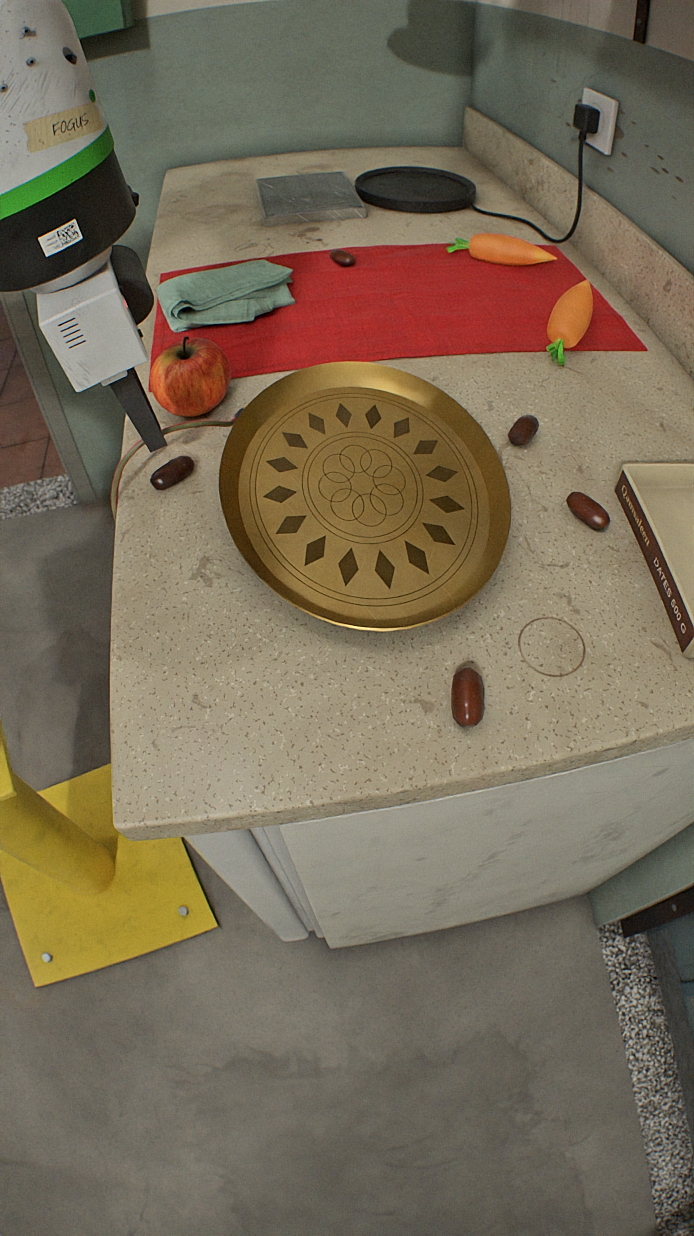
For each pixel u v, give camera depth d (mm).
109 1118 922
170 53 849
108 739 1381
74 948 1109
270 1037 1039
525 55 753
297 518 515
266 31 846
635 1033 1005
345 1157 897
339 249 786
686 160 525
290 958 1128
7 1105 909
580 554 498
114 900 1170
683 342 634
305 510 520
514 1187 841
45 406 1476
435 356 643
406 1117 944
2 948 1107
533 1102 945
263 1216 817
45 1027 1021
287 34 858
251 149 1062
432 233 824
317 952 1135
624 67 546
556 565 492
